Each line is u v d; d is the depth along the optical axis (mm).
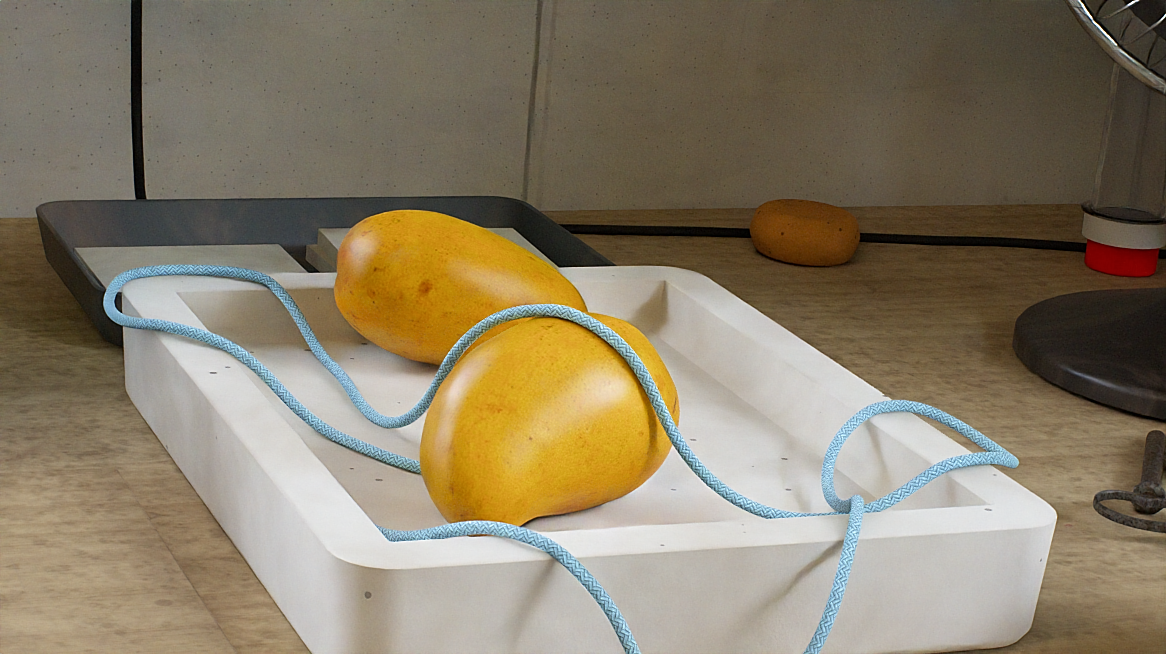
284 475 937
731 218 1566
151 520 1024
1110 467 1183
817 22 1582
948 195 1650
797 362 1121
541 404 947
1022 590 962
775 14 1570
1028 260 1530
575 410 951
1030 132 1659
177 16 1439
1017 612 964
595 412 955
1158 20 1226
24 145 1428
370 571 865
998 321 1399
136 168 1359
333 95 1484
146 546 965
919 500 1018
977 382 1291
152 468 1079
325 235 1372
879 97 1612
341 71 1482
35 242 1389
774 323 1175
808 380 1103
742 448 1077
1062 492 1145
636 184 1569
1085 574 1053
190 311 1117
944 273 1485
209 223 1383
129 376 1142
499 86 1519
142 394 1120
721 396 1141
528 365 953
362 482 1001
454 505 938
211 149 1467
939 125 1633
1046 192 1676
